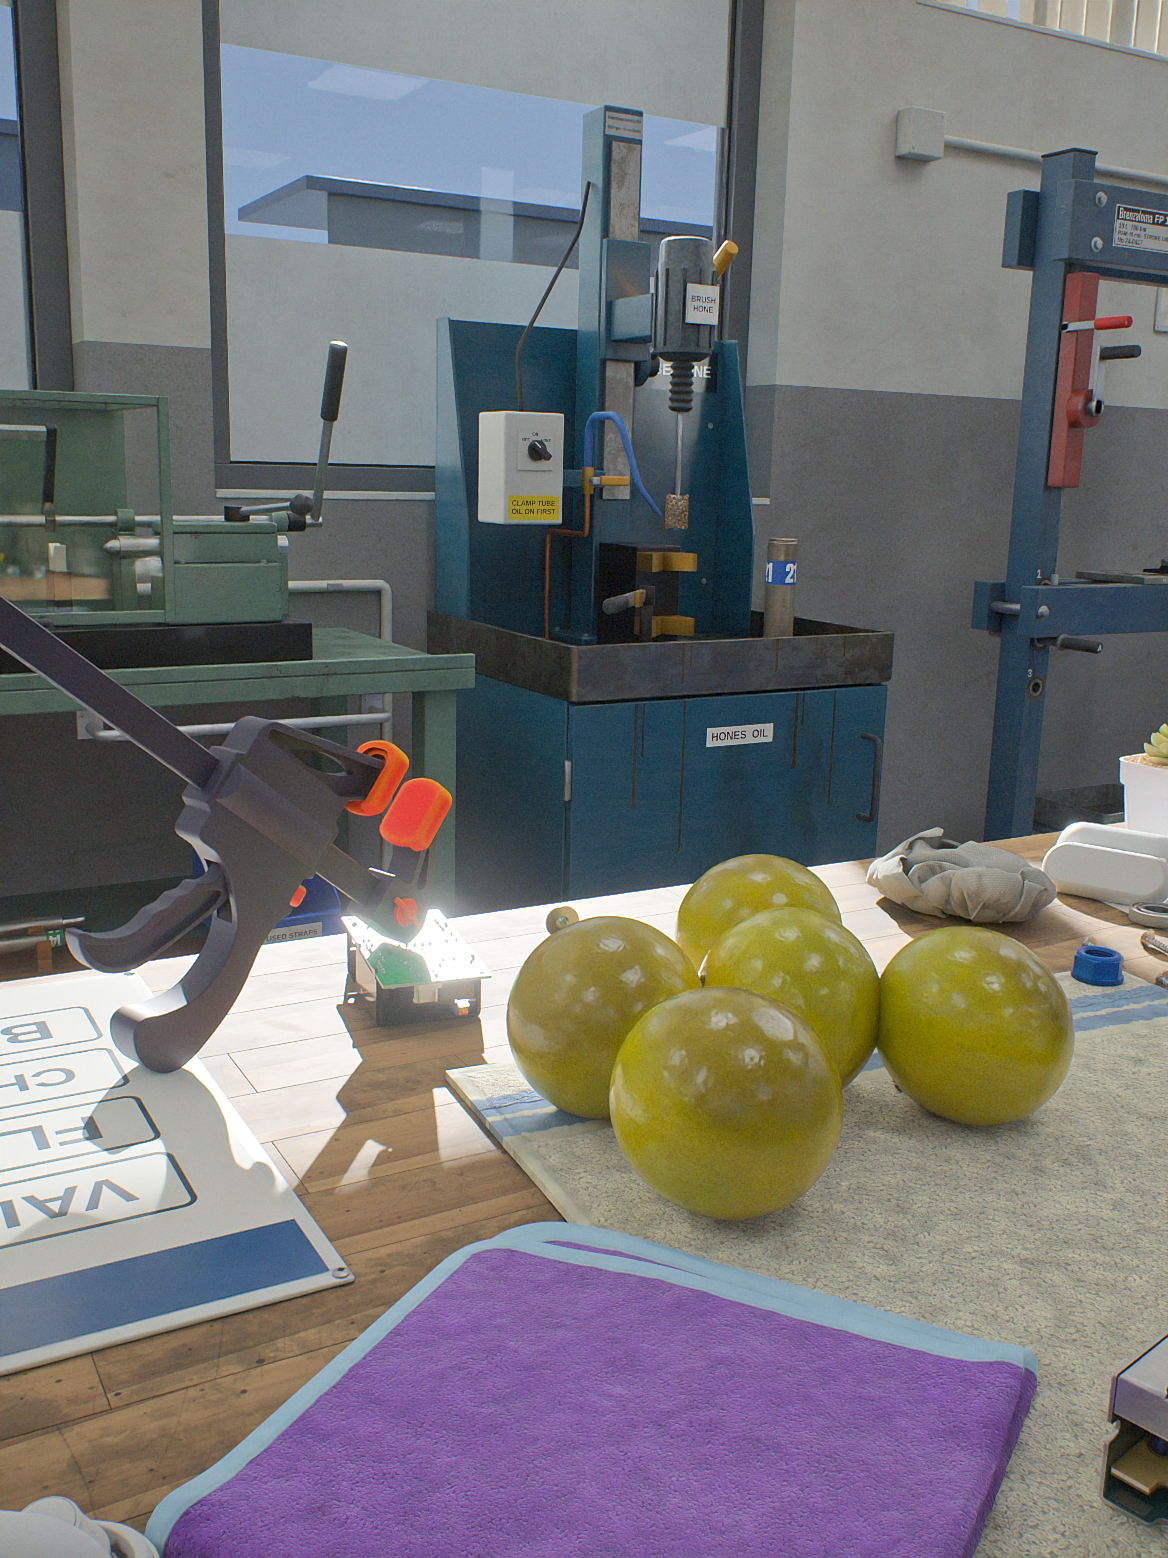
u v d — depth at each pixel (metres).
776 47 2.798
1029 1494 0.358
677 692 2.207
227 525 1.999
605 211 2.453
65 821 2.363
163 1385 0.397
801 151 2.809
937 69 2.931
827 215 2.868
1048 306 2.753
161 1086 0.580
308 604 2.495
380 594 2.557
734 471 2.740
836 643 2.343
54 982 0.692
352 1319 0.430
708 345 2.313
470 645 2.409
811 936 0.552
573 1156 0.527
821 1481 0.346
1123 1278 0.456
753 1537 0.332
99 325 2.240
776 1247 0.469
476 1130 0.554
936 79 2.934
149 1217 0.480
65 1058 0.605
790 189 2.814
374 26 2.481
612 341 2.475
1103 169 3.180
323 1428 0.366
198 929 2.139
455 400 2.415
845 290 2.925
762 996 0.485
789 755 2.347
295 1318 0.429
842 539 3.047
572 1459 0.357
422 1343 0.403
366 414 2.610
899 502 3.104
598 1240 0.457
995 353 3.156
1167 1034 0.658
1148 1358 0.353
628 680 2.159
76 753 2.350
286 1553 0.323
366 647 2.228
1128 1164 0.532
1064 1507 0.353
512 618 2.632
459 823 2.521
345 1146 0.538
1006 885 0.801
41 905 2.233
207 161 2.365
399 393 2.633
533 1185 0.513
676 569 2.439
